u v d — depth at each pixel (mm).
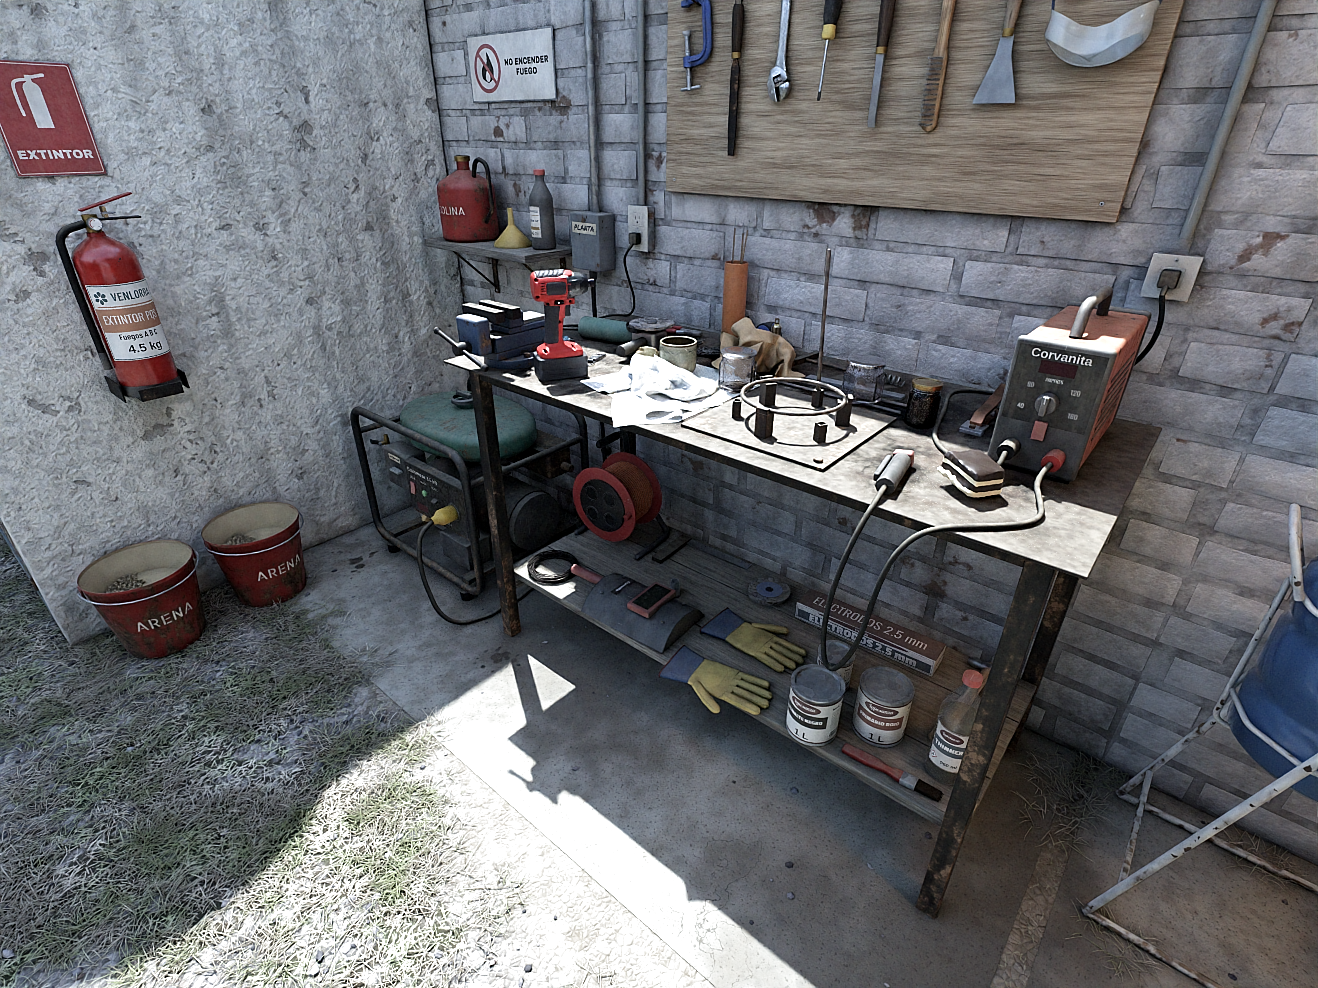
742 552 2159
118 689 1830
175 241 1876
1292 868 1400
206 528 2107
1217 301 1189
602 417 1411
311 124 2041
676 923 1306
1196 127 1127
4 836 1457
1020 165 1286
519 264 2351
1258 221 1121
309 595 2219
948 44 1290
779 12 1468
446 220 2188
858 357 1370
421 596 2217
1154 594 1427
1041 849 1445
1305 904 1343
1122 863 1416
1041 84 1221
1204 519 1322
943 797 1301
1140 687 1513
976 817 1510
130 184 1765
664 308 2001
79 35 1609
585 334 1795
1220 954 1260
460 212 2158
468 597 2191
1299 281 1116
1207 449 1275
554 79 1950
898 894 1357
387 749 1666
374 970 1232
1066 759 1651
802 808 1528
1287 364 1160
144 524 2036
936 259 1463
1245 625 1340
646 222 1886
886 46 1342
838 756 1385
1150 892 1363
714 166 1704
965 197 1366
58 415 1801
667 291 1976
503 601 1988
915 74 1344
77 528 1911
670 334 1865
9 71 1539
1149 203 1203
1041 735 1718
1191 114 1125
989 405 1304
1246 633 1345
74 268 1659
